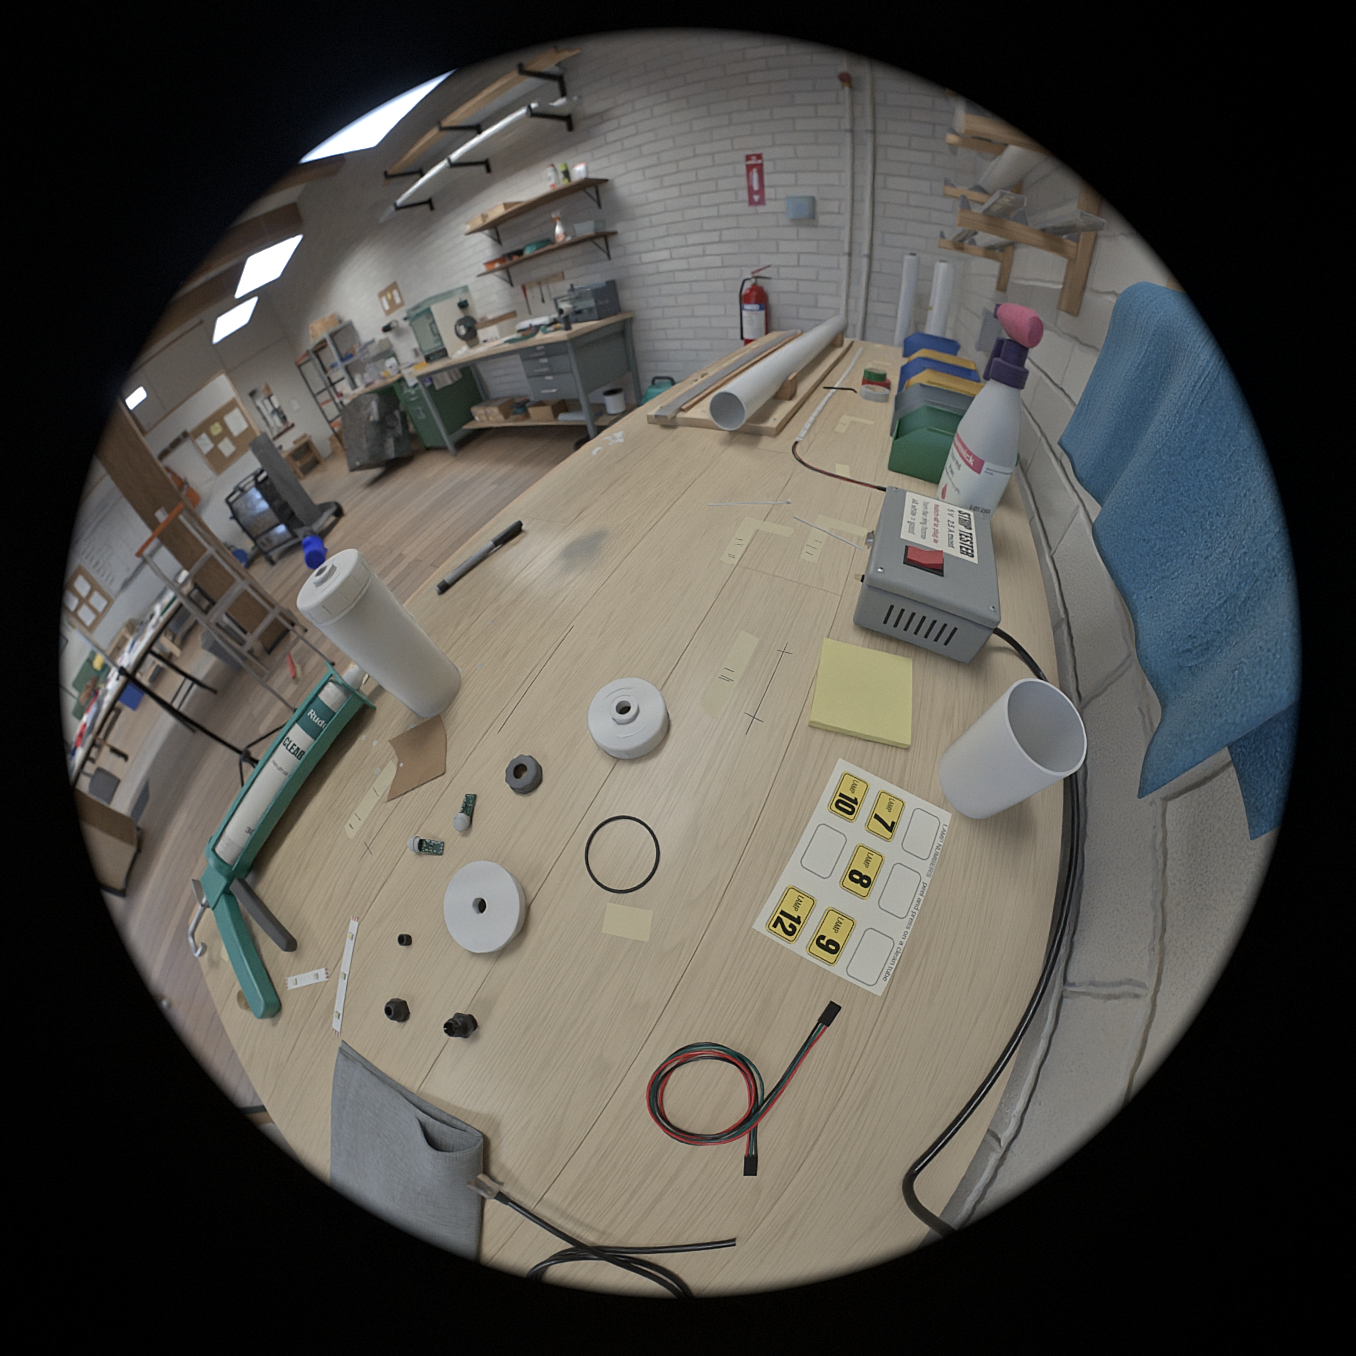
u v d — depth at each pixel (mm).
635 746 257
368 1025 160
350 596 206
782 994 173
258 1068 113
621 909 211
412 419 3079
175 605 1174
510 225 1687
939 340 773
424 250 1954
